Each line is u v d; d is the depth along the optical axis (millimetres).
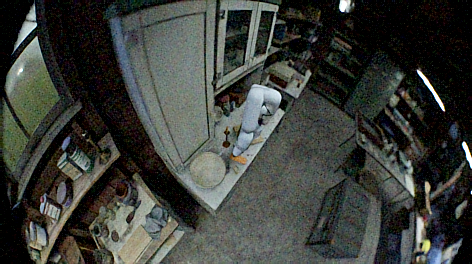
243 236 1357
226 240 1307
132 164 806
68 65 209
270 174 1870
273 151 2101
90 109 400
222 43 592
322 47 2936
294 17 1319
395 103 2066
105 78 469
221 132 1116
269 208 1589
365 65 2246
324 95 3367
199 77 605
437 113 1040
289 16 1192
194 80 588
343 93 3180
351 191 1266
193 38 451
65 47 158
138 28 253
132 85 404
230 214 1495
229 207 1544
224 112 1214
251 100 643
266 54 1076
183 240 1222
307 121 2620
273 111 793
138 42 279
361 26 1939
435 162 1342
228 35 688
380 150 1428
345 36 2094
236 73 851
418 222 643
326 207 1480
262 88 704
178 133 674
